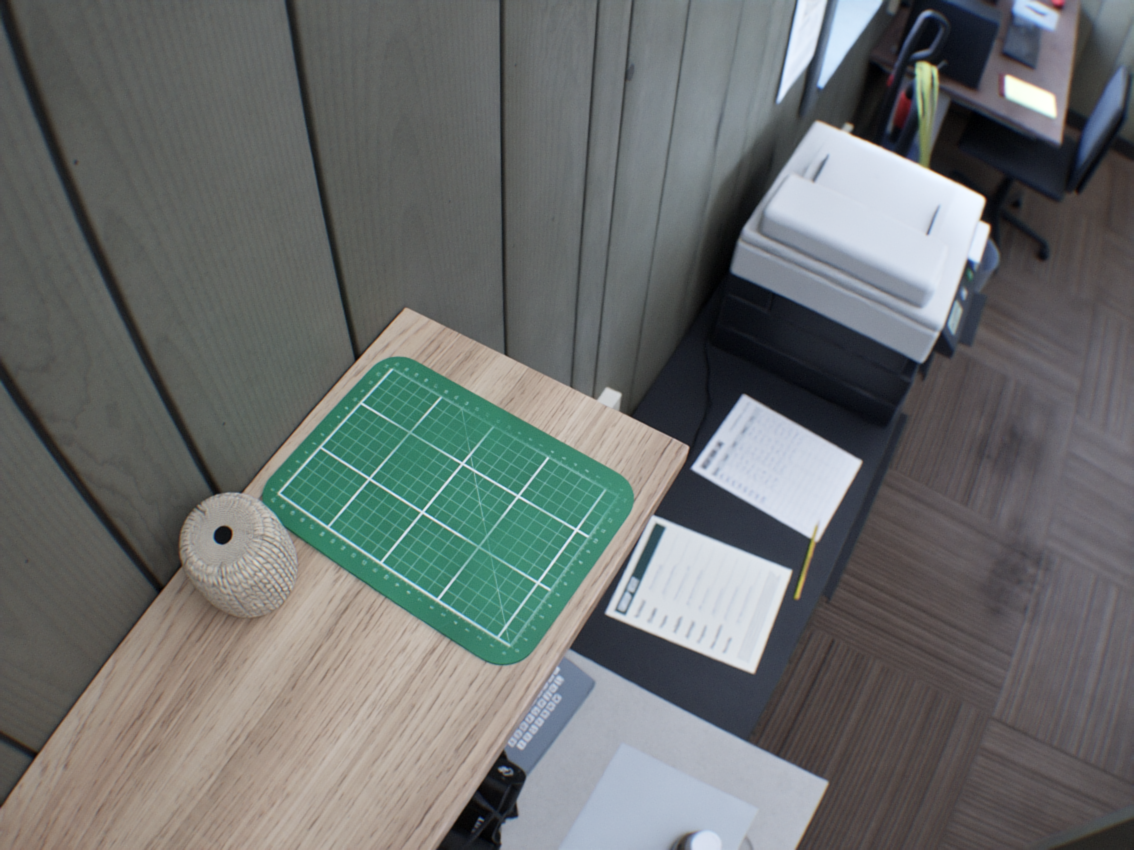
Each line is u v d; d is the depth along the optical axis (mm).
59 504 475
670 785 1239
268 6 447
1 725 484
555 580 630
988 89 2623
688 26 1068
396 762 553
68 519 488
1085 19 3337
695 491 1709
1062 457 2682
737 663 1517
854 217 1565
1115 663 2267
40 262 389
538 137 849
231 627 598
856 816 2041
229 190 500
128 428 511
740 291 1748
